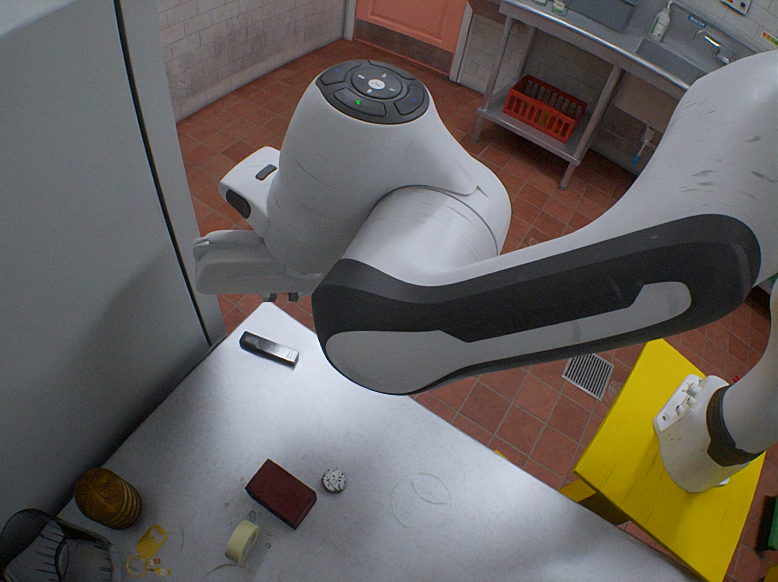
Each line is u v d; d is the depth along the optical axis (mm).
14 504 438
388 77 271
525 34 2542
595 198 2496
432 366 254
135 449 574
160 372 630
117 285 470
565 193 2474
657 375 723
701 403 596
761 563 1330
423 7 2797
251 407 639
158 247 502
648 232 170
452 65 2987
